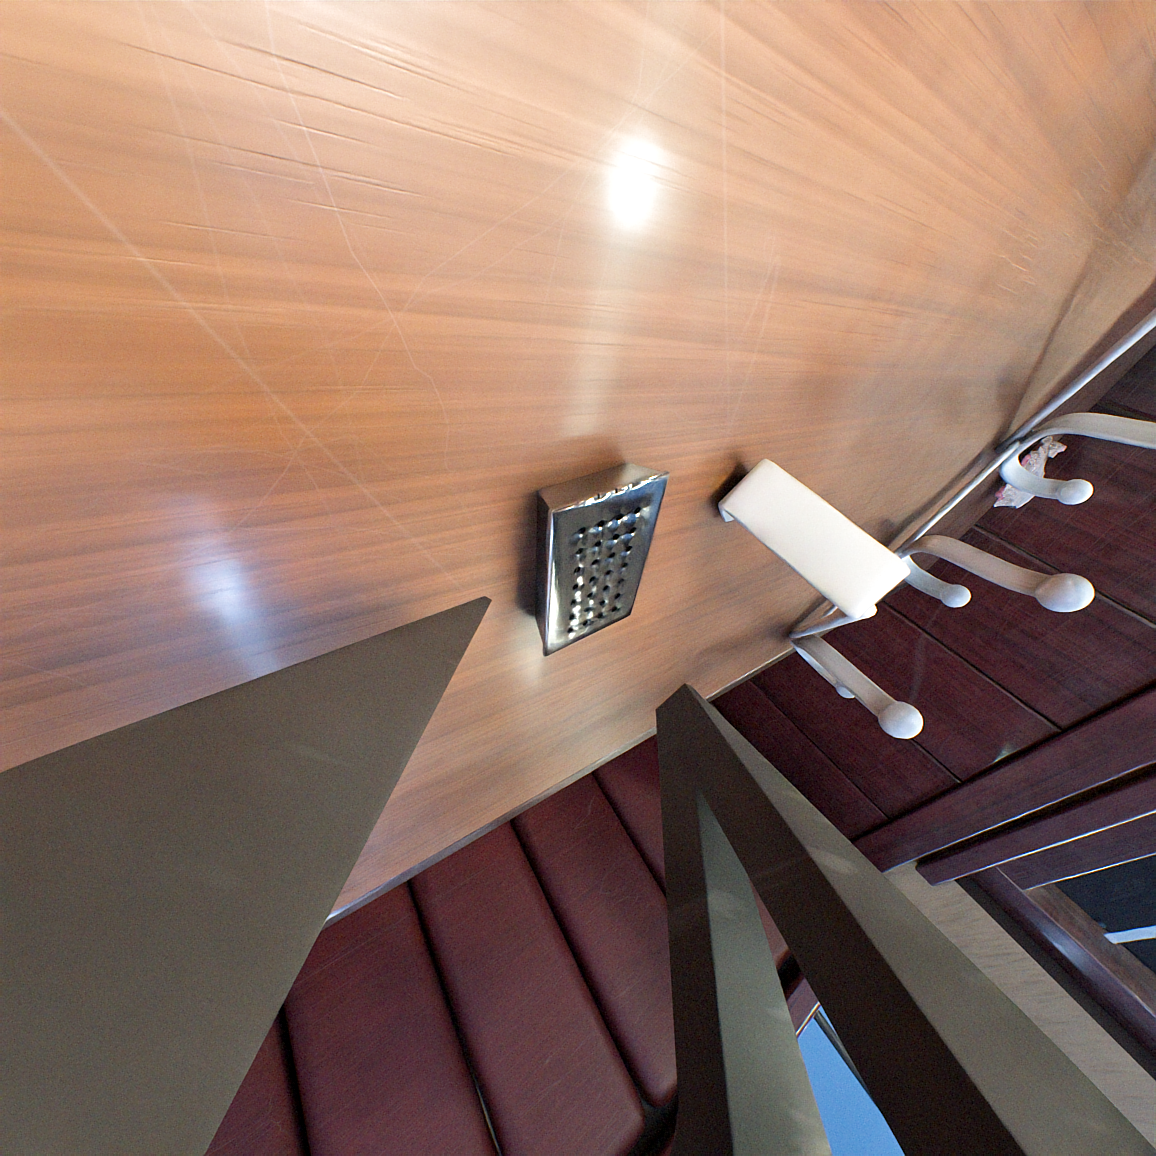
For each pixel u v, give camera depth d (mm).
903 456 211
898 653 607
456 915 576
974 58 82
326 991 502
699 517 141
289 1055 480
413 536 84
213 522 63
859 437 168
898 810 663
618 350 82
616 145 60
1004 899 606
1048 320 196
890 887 54
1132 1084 524
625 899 636
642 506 100
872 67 72
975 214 114
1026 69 91
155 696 77
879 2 66
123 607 64
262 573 73
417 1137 450
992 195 113
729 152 69
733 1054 54
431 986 529
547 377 77
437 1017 512
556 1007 541
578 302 71
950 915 647
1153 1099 512
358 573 83
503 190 56
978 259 130
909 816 645
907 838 656
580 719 208
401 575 89
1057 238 148
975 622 528
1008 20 81
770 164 74
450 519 87
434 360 65
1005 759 539
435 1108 465
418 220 54
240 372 54
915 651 589
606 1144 478
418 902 590
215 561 67
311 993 498
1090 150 124
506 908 594
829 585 114
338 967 517
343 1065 469
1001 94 92
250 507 65
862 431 166
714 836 70
